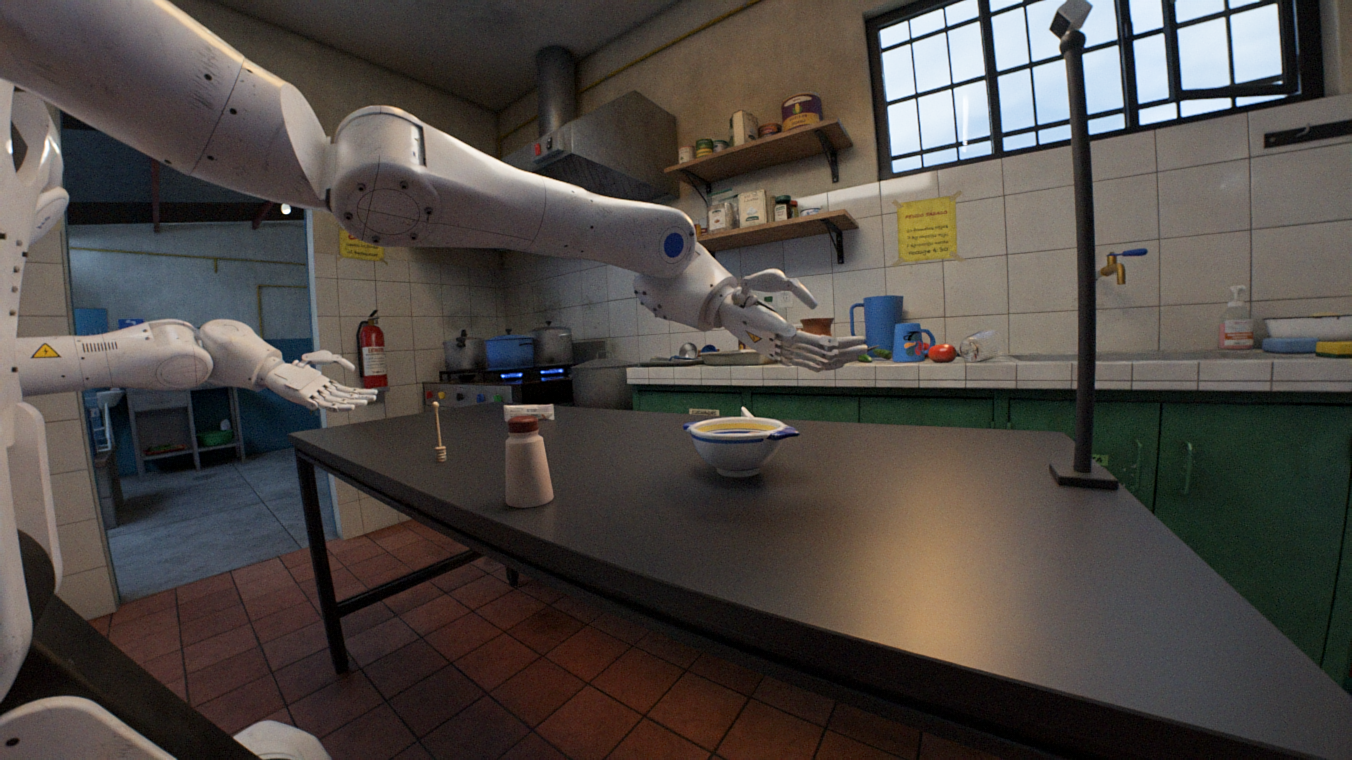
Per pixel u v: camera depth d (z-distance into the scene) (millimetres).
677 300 542
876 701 258
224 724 968
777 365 1333
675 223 498
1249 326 942
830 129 1453
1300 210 906
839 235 1661
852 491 516
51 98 193
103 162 2402
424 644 1336
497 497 567
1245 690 171
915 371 1070
